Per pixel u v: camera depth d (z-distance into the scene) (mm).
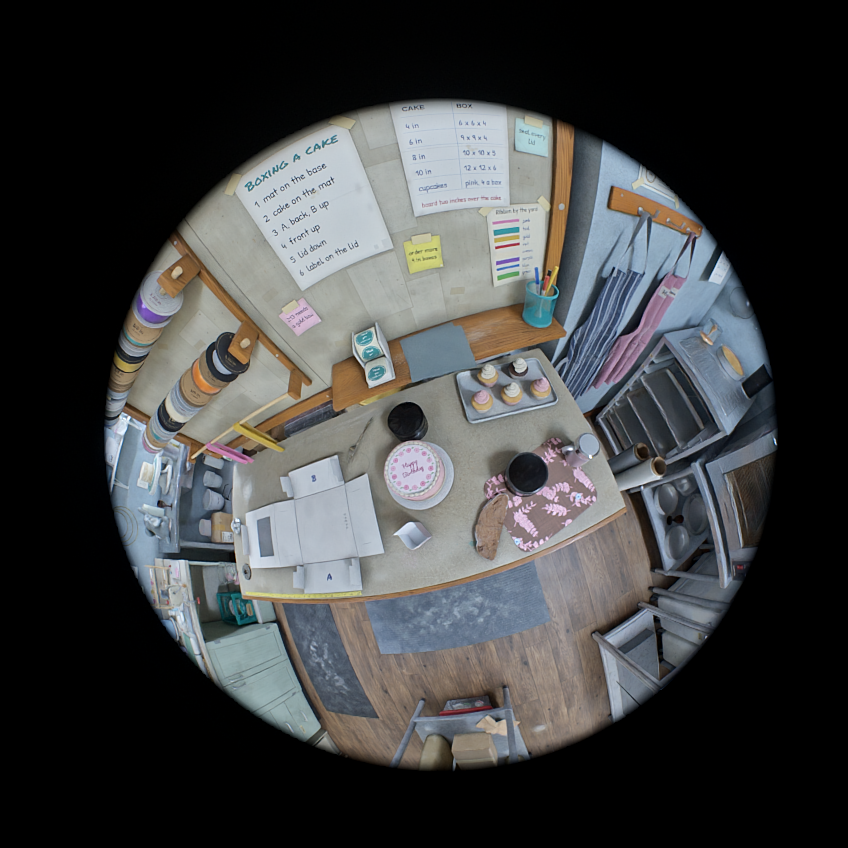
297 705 657
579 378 846
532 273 457
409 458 575
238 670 517
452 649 1044
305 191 176
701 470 575
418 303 482
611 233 287
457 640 1067
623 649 661
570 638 928
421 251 360
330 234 269
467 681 913
